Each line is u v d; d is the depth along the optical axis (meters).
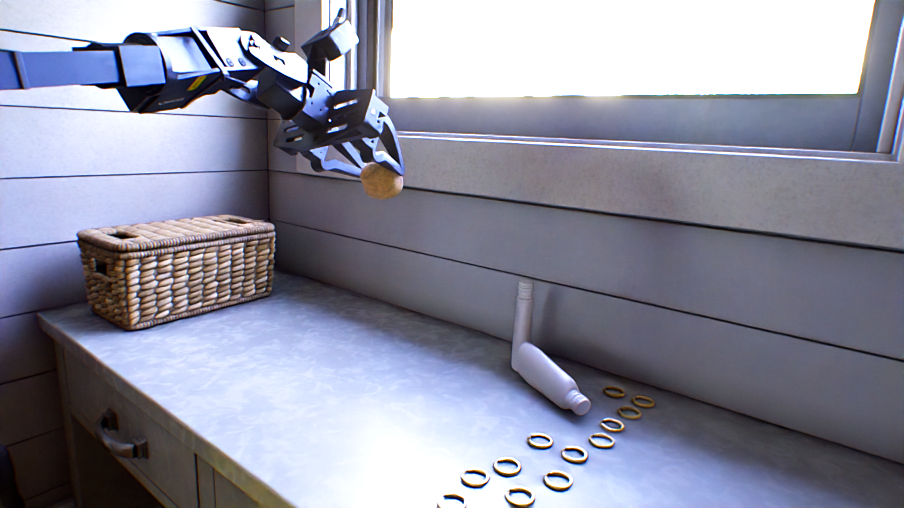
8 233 0.903
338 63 1.110
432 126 1.033
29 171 0.912
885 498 0.537
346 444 0.593
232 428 0.614
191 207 1.149
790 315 0.646
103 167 1.002
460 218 0.941
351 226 1.124
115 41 0.982
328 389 0.717
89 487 1.027
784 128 0.677
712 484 0.550
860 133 0.630
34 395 0.972
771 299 0.657
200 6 1.093
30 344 0.955
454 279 0.968
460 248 0.950
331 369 0.777
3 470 0.811
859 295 0.601
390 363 0.806
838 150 0.645
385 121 0.566
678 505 0.515
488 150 0.862
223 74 0.426
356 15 1.109
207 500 0.660
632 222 0.752
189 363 0.775
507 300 0.903
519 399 0.713
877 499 0.535
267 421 0.632
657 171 0.702
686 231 0.708
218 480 0.630
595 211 0.799
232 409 0.655
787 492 0.541
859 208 0.575
